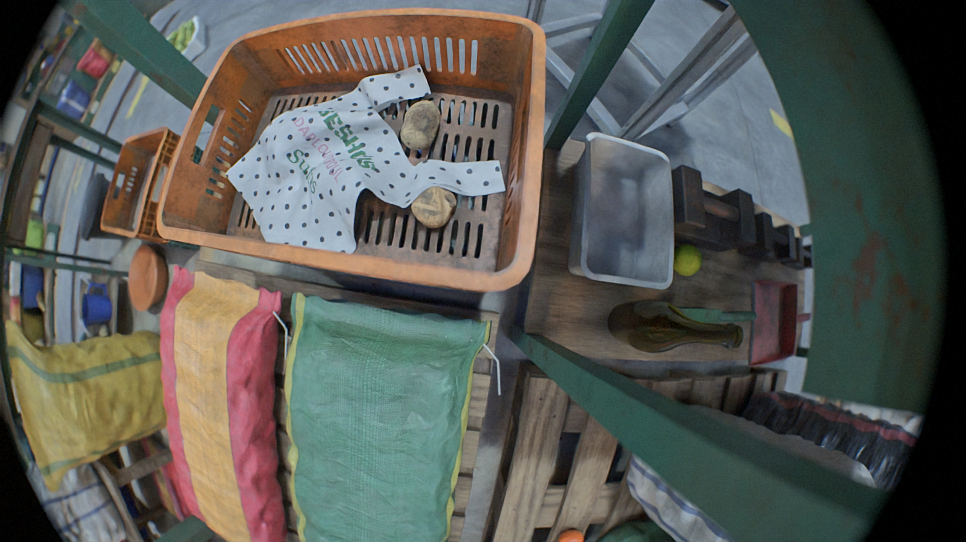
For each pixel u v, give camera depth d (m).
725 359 0.532
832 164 0.065
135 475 0.372
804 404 0.348
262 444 0.476
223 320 0.460
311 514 0.404
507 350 0.734
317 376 0.435
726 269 0.554
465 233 0.584
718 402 0.594
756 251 0.497
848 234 0.058
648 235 0.515
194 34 0.763
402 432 0.427
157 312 0.735
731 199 0.462
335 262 0.262
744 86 0.847
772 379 0.595
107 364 0.383
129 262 0.754
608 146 0.485
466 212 0.425
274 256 0.263
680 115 0.676
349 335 0.483
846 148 0.051
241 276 0.607
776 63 0.089
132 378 0.464
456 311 0.601
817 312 0.079
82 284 0.552
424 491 0.415
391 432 0.427
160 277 0.699
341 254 0.263
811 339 0.081
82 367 0.281
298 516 0.429
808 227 0.525
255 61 0.358
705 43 0.277
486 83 0.432
